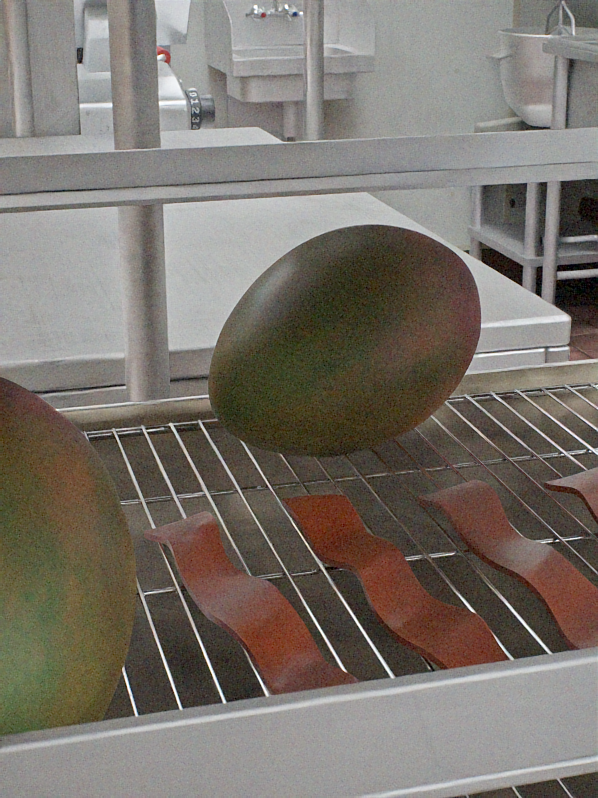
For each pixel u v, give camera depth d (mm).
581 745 215
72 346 799
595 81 3791
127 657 502
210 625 524
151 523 562
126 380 774
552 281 4127
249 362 572
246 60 3957
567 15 4579
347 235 609
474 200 4618
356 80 4119
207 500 635
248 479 658
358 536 540
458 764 210
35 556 343
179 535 528
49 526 351
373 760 206
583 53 3737
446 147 700
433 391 597
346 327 567
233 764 199
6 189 649
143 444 677
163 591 511
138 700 474
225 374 581
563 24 4586
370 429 589
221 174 674
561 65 3913
